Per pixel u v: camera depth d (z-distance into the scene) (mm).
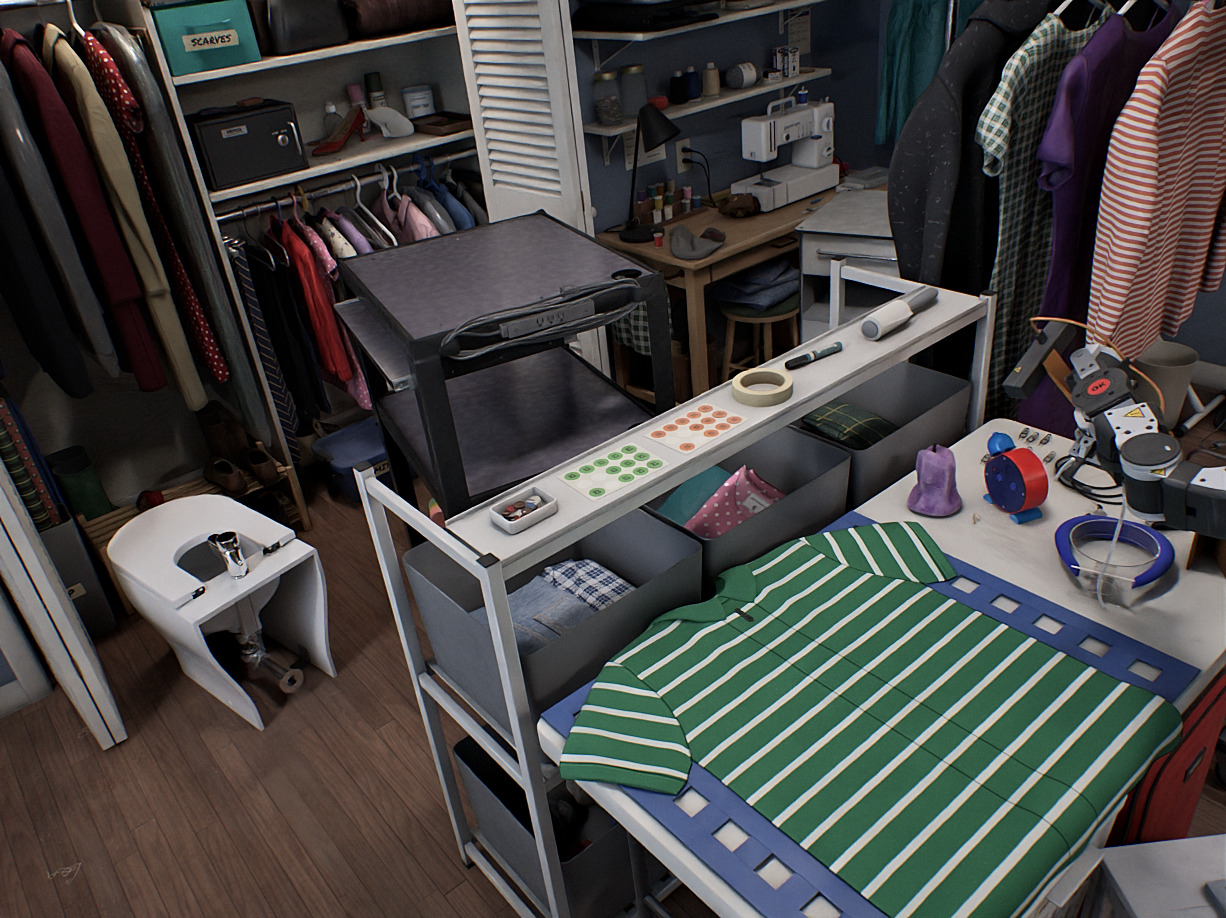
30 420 3139
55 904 2067
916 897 1070
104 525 2995
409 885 2016
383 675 2592
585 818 2016
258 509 3260
